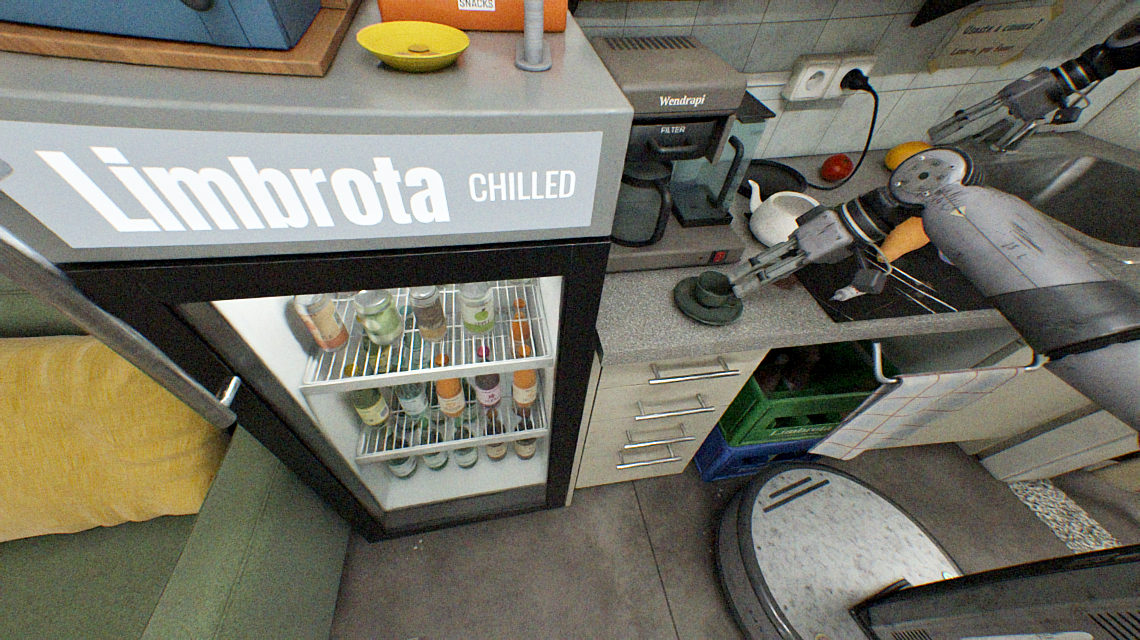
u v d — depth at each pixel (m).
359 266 0.465
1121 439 1.265
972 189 0.464
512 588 1.202
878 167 1.129
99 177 0.366
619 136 0.406
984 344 1.035
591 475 1.186
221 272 0.444
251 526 0.758
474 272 0.499
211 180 0.377
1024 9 0.996
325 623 0.965
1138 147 1.195
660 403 0.921
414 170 0.396
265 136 0.357
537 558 1.253
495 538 1.282
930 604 0.848
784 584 1.026
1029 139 1.235
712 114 0.601
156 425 0.806
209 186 0.381
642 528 1.323
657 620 1.175
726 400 0.964
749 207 0.980
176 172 0.369
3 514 0.807
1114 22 1.065
